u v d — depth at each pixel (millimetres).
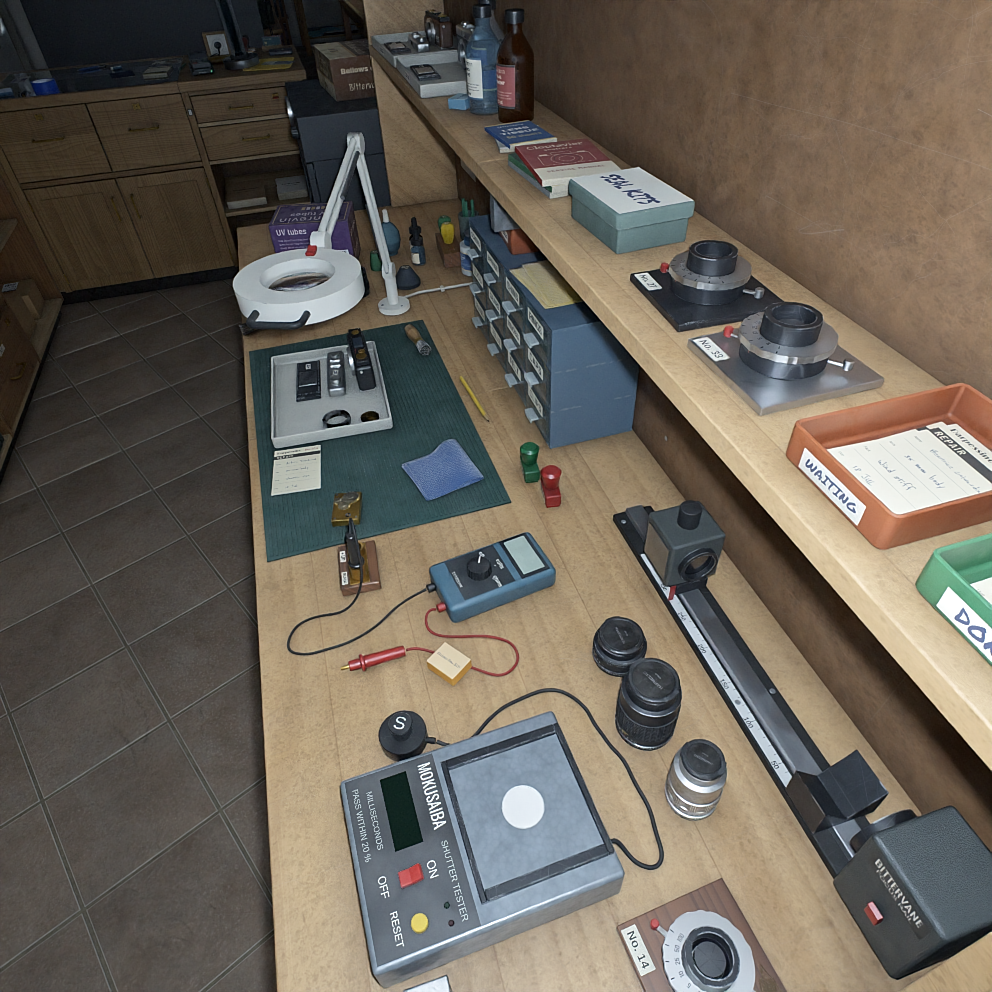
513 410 1194
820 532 423
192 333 3208
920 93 498
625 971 586
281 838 678
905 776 681
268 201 3490
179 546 2184
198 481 2417
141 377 2939
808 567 758
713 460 906
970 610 351
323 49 1912
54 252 3264
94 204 3180
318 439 1139
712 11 701
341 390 1225
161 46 3931
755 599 872
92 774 1635
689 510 799
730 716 756
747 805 684
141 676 1832
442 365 1305
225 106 3084
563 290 1034
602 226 744
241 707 1752
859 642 703
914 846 534
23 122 2912
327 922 622
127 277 3430
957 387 482
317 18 8374
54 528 2267
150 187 3201
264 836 1514
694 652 815
